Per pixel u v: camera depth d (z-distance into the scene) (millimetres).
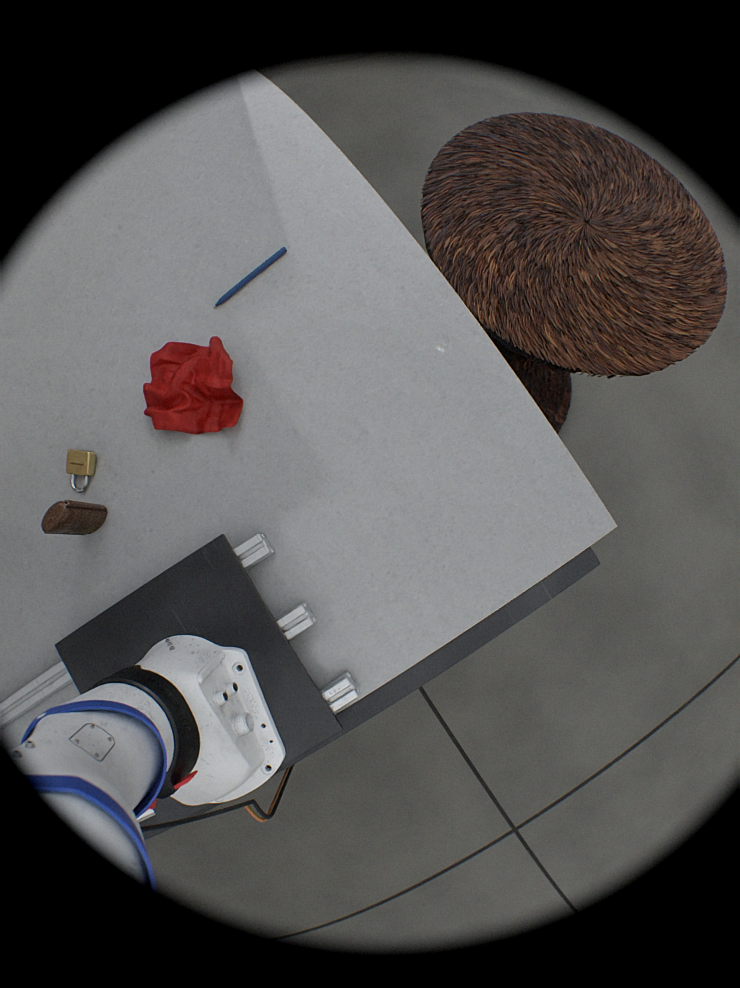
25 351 564
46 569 530
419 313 571
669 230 634
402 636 526
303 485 545
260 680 483
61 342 565
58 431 550
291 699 481
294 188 593
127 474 545
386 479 546
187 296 572
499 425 555
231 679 471
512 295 615
